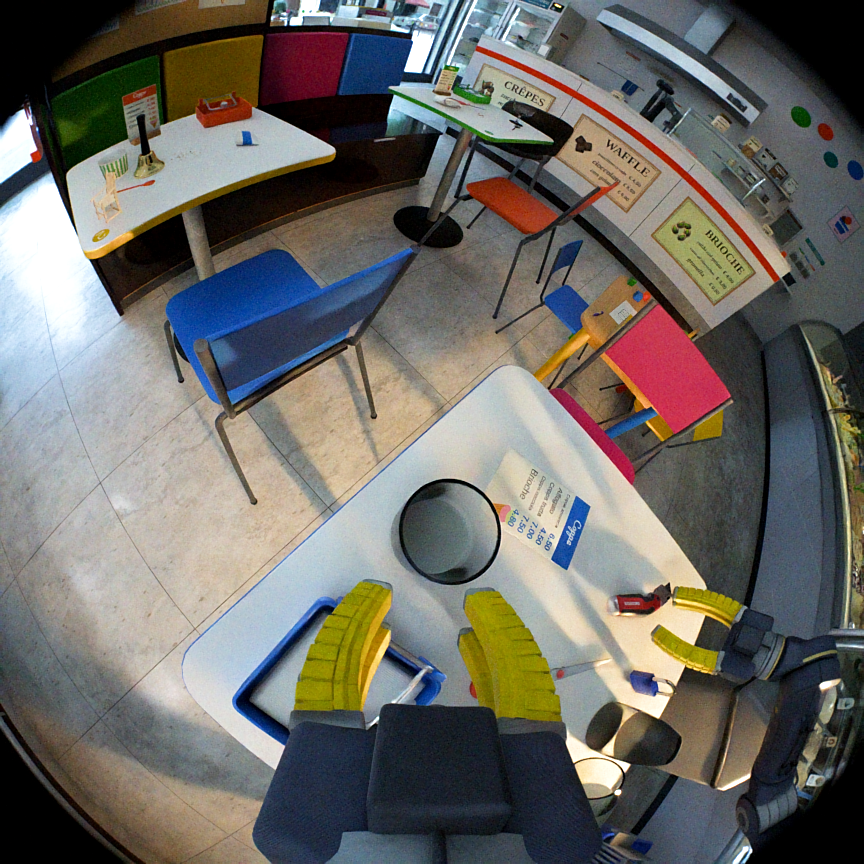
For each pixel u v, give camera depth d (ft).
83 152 1.677
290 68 2.880
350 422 3.823
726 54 3.586
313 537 1.057
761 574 4.869
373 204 5.449
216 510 3.017
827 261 6.161
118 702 1.812
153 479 2.869
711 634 4.368
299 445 3.546
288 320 1.274
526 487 1.363
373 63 3.623
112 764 1.378
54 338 2.771
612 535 1.425
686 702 2.277
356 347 2.823
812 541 4.032
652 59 5.828
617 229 7.046
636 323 2.369
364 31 2.913
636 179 5.781
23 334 2.532
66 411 2.635
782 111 3.775
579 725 1.040
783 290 8.406
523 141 3.360
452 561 0.943
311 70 3.132
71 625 1.908
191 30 1.371
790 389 7.457
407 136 4.492
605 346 2.611
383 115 4.653
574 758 0.970
